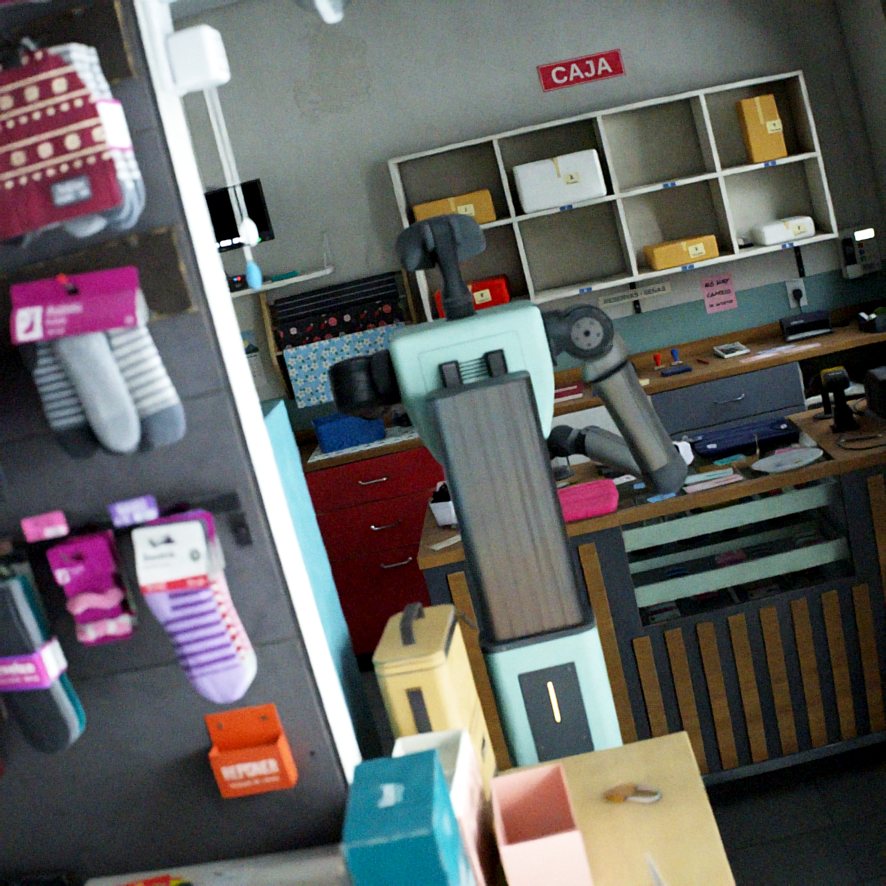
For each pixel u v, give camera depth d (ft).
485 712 11.068
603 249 16.960
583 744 8.363
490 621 8.248
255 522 5.961
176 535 5.528
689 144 16.618
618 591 10.819
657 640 10.902
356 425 17.242
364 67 16.575
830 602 10.754
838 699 10.946
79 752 6.260
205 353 5.799
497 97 16.604
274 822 6.300
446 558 10.772
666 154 16.658
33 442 5.917
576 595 8.235
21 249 5.722
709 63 16.399
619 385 8.549
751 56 16.354
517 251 17.006
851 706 10.957
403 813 5.203
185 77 5.590
